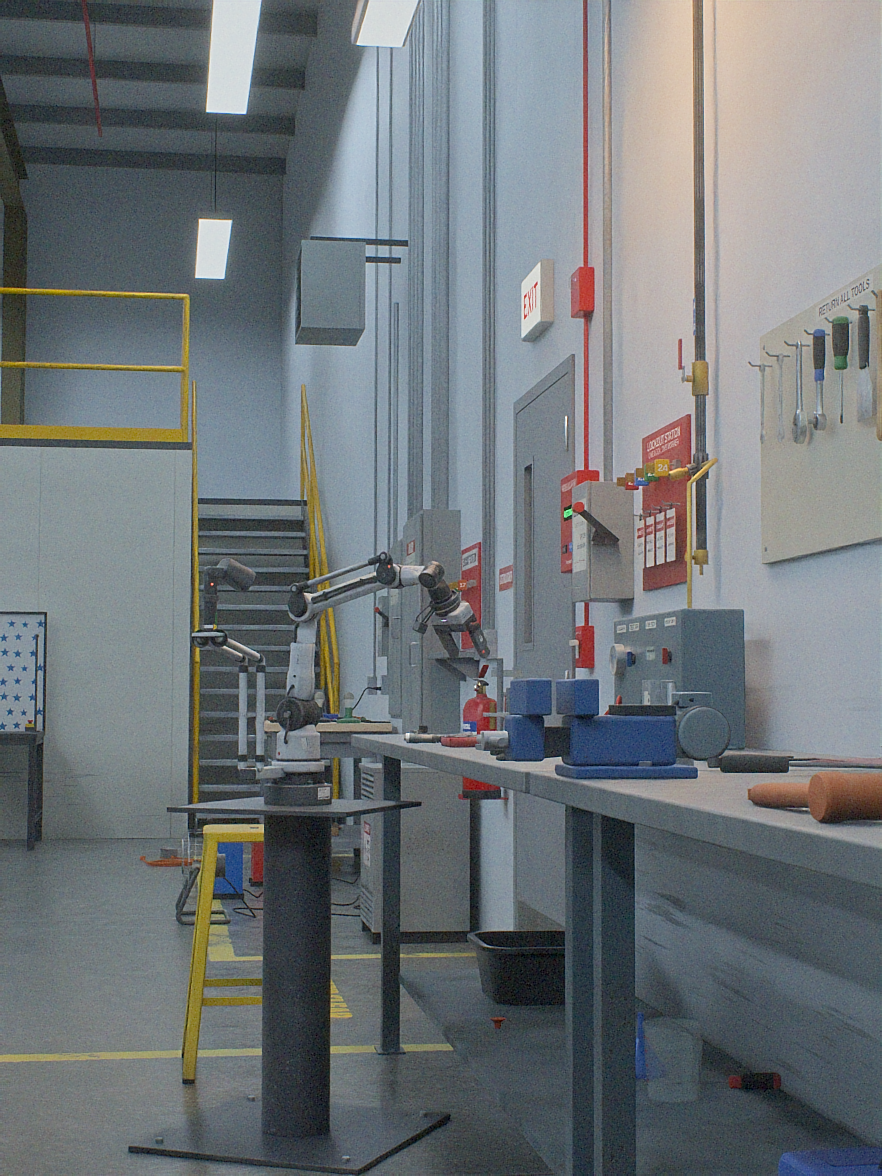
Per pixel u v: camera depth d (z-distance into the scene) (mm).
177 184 21647
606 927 2586
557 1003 4639
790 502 3769
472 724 6909
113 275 21469
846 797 1578
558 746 2488
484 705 6912
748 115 4126
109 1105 4489
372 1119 4291
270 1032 4151
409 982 5002
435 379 8486
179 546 13100
